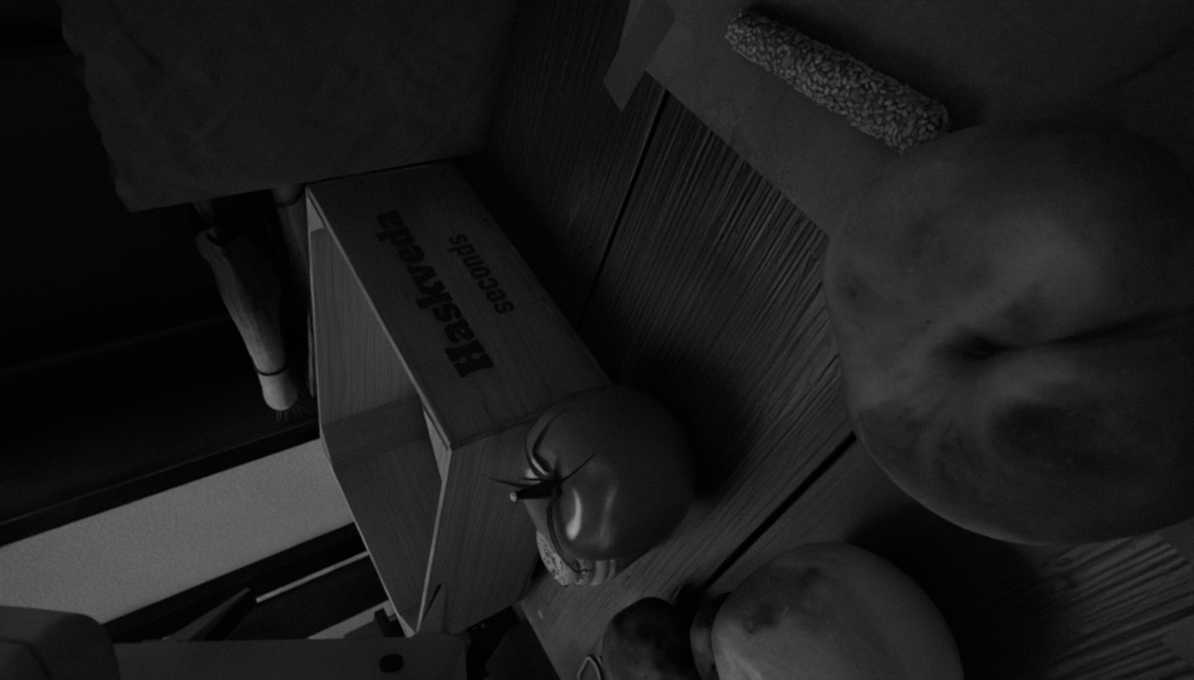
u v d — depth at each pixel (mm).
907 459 161
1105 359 133
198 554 1156
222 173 376
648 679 375
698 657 324
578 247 401
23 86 504
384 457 674
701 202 310
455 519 421
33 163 577
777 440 311
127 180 351
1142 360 131
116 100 318
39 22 499
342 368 604
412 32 366
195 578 1209
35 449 661
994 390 145
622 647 386
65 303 688
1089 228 132
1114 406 130
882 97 213
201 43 318
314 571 1364
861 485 279
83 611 1104
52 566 978
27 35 499
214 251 492
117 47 301
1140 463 131
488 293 431
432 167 497
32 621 84
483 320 417
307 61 348
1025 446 137
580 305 416
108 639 91
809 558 255
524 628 2090
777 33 242
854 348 170
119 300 718
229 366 764
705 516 370
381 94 386
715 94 287
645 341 372
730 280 308
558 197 405
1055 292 134
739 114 279
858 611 232
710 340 330
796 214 270
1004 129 152
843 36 234
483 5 376
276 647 197
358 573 1298
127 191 355
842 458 283
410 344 394
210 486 1032
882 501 272
